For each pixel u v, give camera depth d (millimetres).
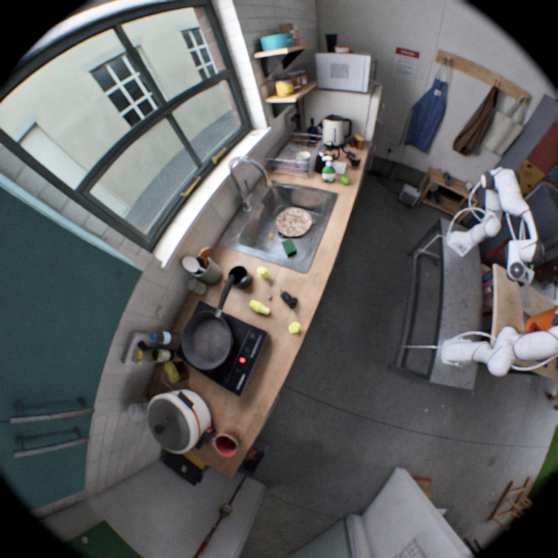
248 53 451
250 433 587
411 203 1728
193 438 469
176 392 597
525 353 278
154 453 841
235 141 839
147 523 337
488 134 677
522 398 711
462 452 786
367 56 505
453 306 826
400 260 1603
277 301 758
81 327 202
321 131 1143
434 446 922
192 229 732
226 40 382
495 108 463
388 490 806
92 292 214
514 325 569
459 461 754
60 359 163
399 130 1285
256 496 920
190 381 701
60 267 153
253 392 647
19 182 122
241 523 604
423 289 1462
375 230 1762
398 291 1512
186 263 721
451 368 713
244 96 693
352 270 1667
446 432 939
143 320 628
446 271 903
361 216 1848
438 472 785
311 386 1390
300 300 742
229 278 680
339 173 939
